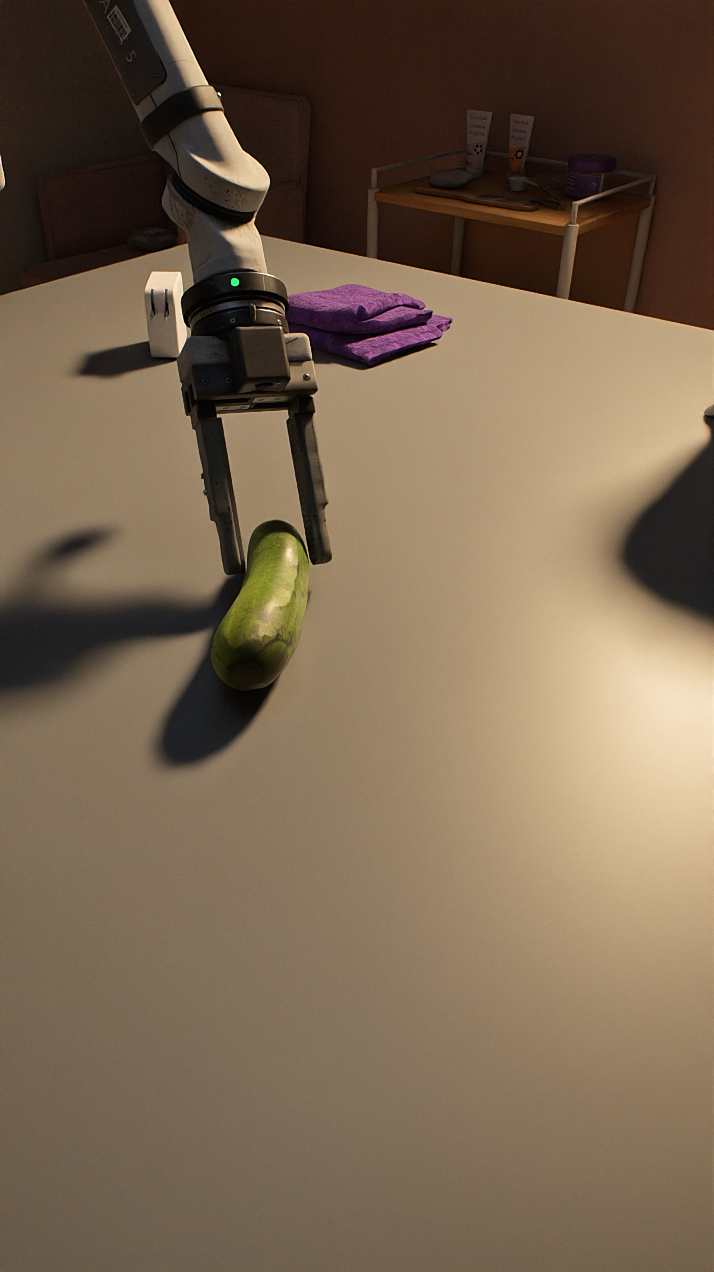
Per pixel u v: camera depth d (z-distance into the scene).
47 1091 0.357
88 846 0.454
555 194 1.731
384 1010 0.387
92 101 2.335
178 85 0.598
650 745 0.519
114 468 0.776
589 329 1.082
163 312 0.946
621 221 1.908
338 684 0.557
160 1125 0.348
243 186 0.608
